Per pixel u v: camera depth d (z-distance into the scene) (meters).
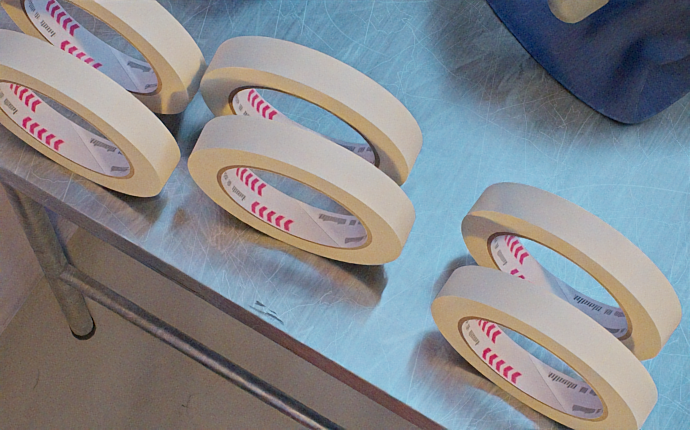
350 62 0.820
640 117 0.814
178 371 1.493
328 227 0.766
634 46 0.823
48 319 1.505
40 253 1.248
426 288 0.780
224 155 0.701
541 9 0.835
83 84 0.689
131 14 0.706
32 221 1.175
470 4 0.836
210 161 0.716
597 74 0.824
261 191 0.766
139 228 0.783
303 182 0.693
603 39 0.824
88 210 0.785
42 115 0.774
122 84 0.787
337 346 0.767
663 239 0.795
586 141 0.811
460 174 0.802
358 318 0.772
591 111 0.817
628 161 0.809
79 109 0.695
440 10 0.834
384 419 1.487
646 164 0.809
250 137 0.688
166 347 1.501
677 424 0.762
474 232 0.734
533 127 0.813
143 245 0.780
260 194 0.765
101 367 1.491
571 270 0.787
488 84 0.820
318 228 0.767
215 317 1.514
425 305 0.776
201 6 0.827
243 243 0.783
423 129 0.809
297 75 0.693
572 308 0.662
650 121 0.817
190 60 0.733
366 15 0.830
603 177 0.805
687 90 0.821
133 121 0.699
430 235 0.789
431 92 0.817
